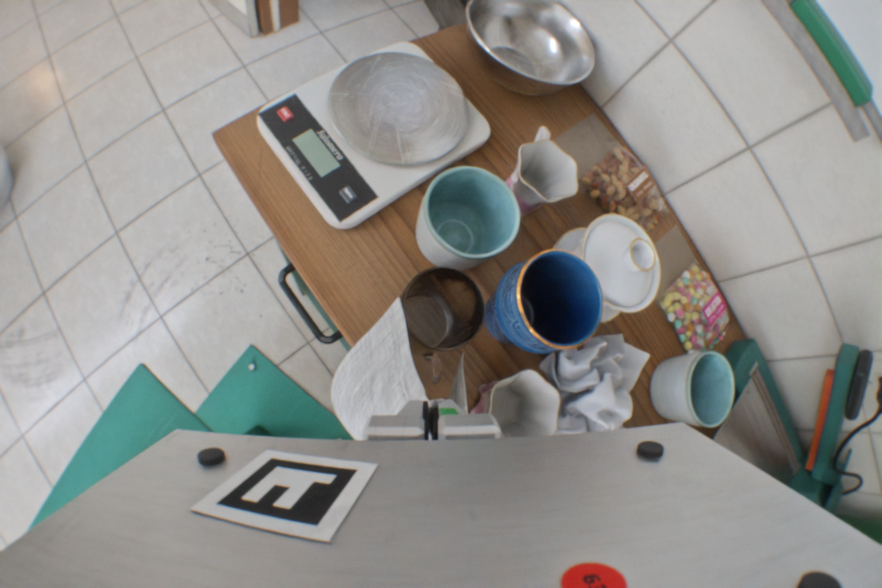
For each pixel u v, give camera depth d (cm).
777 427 44.8
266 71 127.9
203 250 113.6
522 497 6.5
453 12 134.5
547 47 45.7
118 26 111.6
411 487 6.9
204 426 43.8
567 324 35.3
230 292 114.4
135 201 108.4
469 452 8.4
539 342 30.0
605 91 46.8
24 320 90.7
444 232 39.1
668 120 42.3
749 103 32.7
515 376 32.3
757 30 27.0
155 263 108.3
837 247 32.6
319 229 36.5
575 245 40.0
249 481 6.6
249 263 117.4
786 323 43.7
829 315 37.3
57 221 98.4
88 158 104.2
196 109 118.4
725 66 32.3
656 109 42.7
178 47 118.8
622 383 42.6
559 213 44.3
